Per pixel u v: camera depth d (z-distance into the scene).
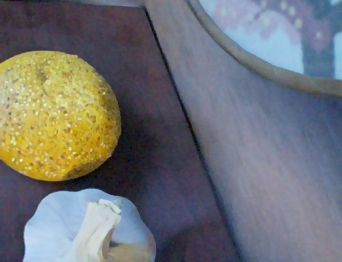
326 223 0.153
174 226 0.195
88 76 0.178
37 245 0.131
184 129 0.230
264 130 0.181
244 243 0.205
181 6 0.236
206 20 0.128
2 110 0.157
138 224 0.145
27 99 0.159
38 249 0.130
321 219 0.155
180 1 0.236
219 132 0.215
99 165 0.184
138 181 0.200
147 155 0.210
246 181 0.198
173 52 0.252
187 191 0.209
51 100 0.162
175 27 0.246
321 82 0.088
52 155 0.160
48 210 0.139
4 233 0.159
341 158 0.143
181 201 0.204
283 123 0.169
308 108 0.155
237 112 0.198
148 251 0.141
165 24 0.258
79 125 0.164
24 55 0.177
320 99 0.149
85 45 0.232
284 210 0.175
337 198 0.146
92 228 0.114
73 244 0.119
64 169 0.166
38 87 0.162
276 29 0.101
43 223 0.134
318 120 0.151
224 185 0.217
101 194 0.148
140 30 0.259
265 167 0.184
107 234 0.114
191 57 0.233
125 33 0.252
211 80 0.216
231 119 0.204
